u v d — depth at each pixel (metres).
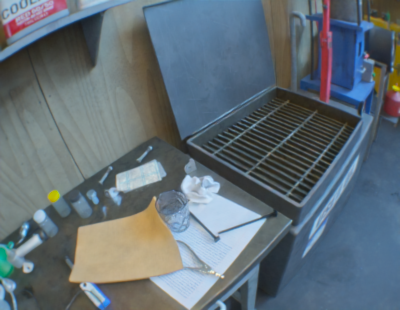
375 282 1.057
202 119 1.012
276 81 1.481
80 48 0.671
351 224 1.444
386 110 1.566
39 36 0.391
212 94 1.004
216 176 0.757
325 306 1.061
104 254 0.579
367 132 1.050
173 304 0.464
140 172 0.808
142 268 0.531
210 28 0.885
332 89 1.322
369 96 1.448
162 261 0.543
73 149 0.802
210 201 0.675
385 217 1.392
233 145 1.031
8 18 0.350
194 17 0.823
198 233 0.607
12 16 0.354
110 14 0.683
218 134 1.077
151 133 1.018
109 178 0.824
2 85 0.526
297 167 0.850
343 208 1.456
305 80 1.450
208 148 1.013
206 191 0.695
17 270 0.536
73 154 0.809
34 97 0.628
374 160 1.848
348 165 0.909
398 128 2.118
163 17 0.747
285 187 0.814
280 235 0.573
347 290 1.093
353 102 1.230
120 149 0.945
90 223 0.675
